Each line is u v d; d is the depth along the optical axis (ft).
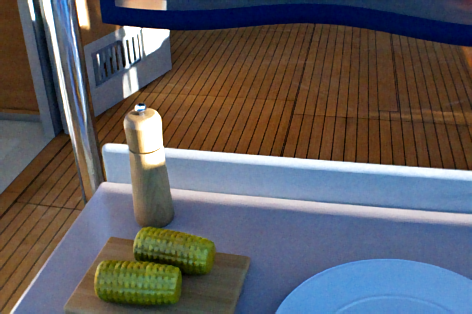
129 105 10.380
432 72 11.271
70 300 2.092
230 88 10.881
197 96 10.617
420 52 12.250
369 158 8.501
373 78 11.087
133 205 2.553
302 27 13.916
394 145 8.808
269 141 9.056
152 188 2.437
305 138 9.100
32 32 8.513
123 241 2.396
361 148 8.766
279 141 9.045
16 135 9.510
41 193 7.958
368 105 10.058
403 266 2.172
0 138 9.421
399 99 10.232
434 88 10.602
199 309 2.042
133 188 2.475
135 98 10.635
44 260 6.695
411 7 2.262
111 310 2.045
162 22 2.482
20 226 7.292
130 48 10.513
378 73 11.291
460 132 9.091
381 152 8.639
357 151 8.692
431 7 2.212
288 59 12.089
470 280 2.071
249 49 12.687
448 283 2.086
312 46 12.735
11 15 8.877
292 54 12.338
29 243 6.982
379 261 2.197
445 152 8.565
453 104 9.988
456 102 10.055
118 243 2.385
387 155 8.556
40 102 9.121
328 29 13.733
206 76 11.429
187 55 12.492
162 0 2.429
